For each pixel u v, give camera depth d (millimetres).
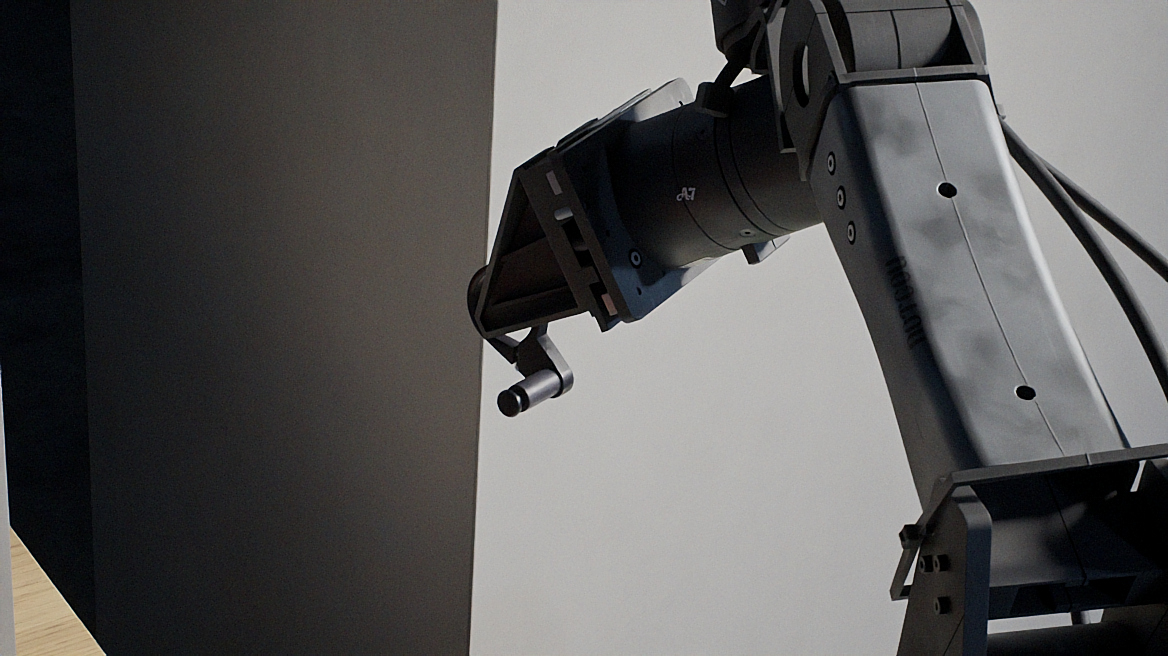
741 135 1114
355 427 1894
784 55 1062
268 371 1998
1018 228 979
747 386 1850
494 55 1607
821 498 1944
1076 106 1895
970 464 904
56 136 3851
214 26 1933
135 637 2376
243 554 2123
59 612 1699
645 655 1921
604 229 1142
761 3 1100
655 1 1652
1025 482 919
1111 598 914
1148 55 1909
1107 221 1101
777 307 1830
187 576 2236
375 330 1831
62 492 3173
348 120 1790
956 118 1003
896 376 958
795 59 1053
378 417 1859
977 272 964
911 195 980
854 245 990
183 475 2191
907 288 956
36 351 3407
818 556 1971
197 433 2144
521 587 1824
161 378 2181
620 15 1642
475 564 1791
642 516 1854
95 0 2107
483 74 1624
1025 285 963
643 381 1795
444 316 1741
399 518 1869
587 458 1801
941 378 930
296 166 1874
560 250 1175
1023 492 916
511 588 1819
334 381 1906
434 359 1767
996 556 897
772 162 1106
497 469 1762
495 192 1654
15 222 3655
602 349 1762
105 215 2199
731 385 1841
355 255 1829
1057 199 1000
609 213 1147
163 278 2127
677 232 1144
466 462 1763
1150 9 1889
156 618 2321
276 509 2047
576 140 1168
